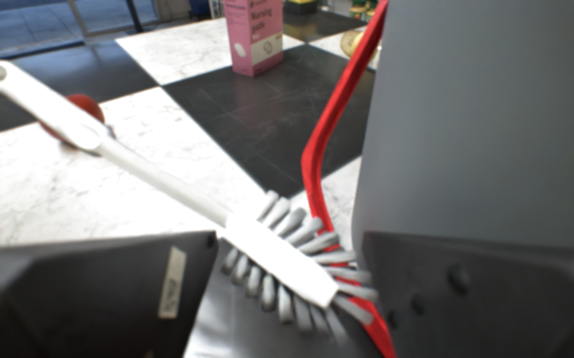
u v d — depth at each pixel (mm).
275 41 485
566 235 67
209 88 448
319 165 228
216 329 184
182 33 668
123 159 111
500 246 53
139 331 60
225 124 369
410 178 113
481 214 86
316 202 213
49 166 310
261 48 462
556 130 61
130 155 112
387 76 123
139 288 60
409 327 75
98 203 268
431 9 84
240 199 270
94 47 602
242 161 312
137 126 368
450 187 93
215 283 208
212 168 304
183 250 84
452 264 54
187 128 363
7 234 243
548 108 61
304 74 483
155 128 364
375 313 181
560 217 67
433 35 85
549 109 60
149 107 405
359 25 697
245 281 209
